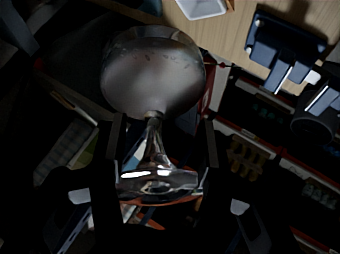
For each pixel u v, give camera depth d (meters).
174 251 0.100
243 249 1.824
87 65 1.017
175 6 0.504
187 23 0.529
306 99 1.371
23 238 0.095
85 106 0.658
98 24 0.936
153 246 0.101
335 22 0.328
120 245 0.094
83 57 0.967
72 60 0.920
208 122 0.154
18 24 0.444
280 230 0.108
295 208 1.914
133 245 0.100
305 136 1.436
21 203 0.914
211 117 1.617
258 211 0.115
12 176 0.930
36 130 0.938
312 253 1.399
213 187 0.122
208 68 1.179
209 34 0.521
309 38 0.367
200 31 0.529
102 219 0.101
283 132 2.060
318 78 0.388
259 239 0.115
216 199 0.117
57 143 0.818
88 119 0.781
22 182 1.007
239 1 0.407
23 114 0.833
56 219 0.122
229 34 0.488
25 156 0.949
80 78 1.022
